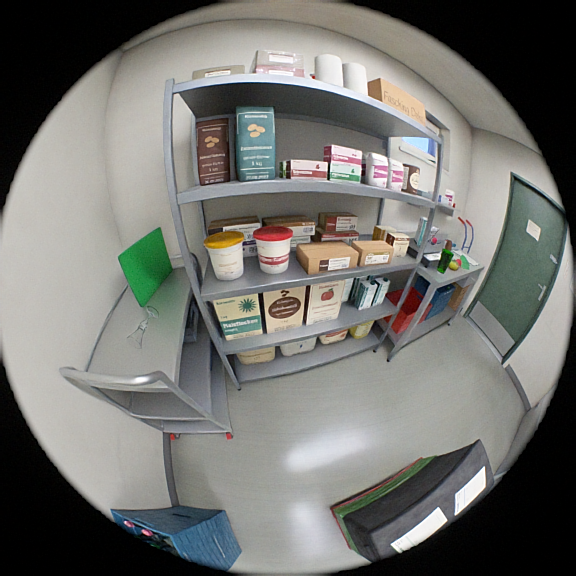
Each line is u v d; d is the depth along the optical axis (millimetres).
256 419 978
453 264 860
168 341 521
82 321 413
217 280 712
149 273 694
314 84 298
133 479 241
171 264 967
